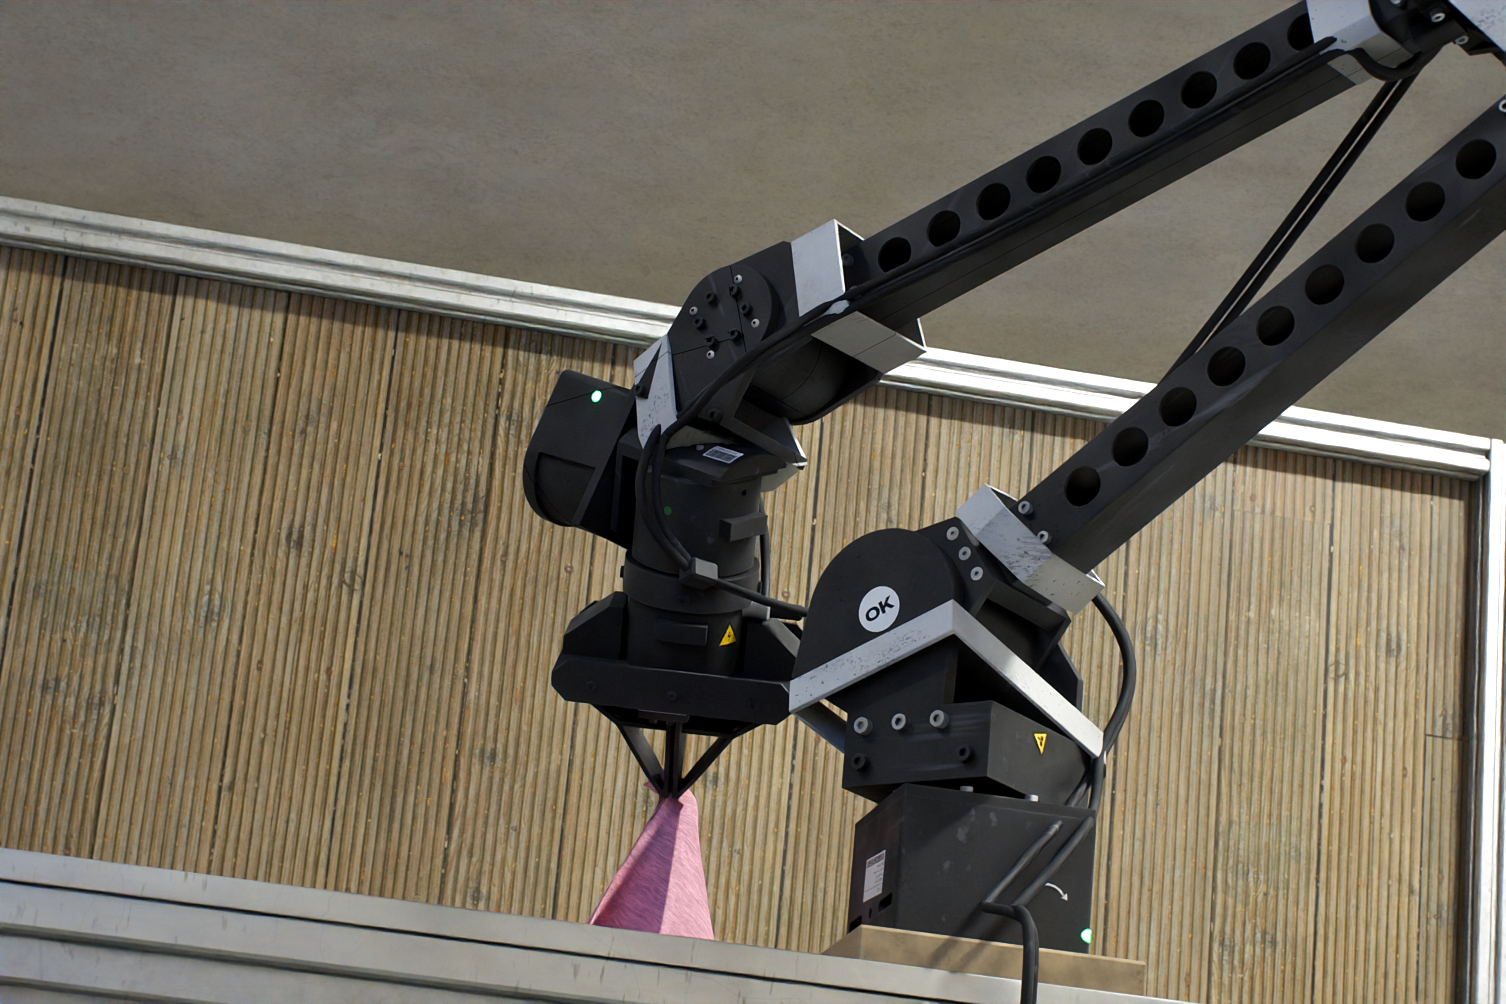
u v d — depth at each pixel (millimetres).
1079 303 6025
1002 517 1590
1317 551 3024
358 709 2803
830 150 5526
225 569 2812
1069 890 1544
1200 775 2943
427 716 2813
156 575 2798
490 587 2855
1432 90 5156
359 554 2839
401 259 6094
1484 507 3048
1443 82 5128
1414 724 2998
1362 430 3035
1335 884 2941
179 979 1428
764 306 1696
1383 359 6147
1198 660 2972
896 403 2978
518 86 5403
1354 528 3038
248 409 2853
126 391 2835
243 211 5953
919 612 1585
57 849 2720
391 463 2866
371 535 2846
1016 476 2983
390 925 1442
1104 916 2889
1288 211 5598
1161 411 1599
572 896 2798
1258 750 2960
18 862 1417
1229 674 2974
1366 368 6193
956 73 5234
